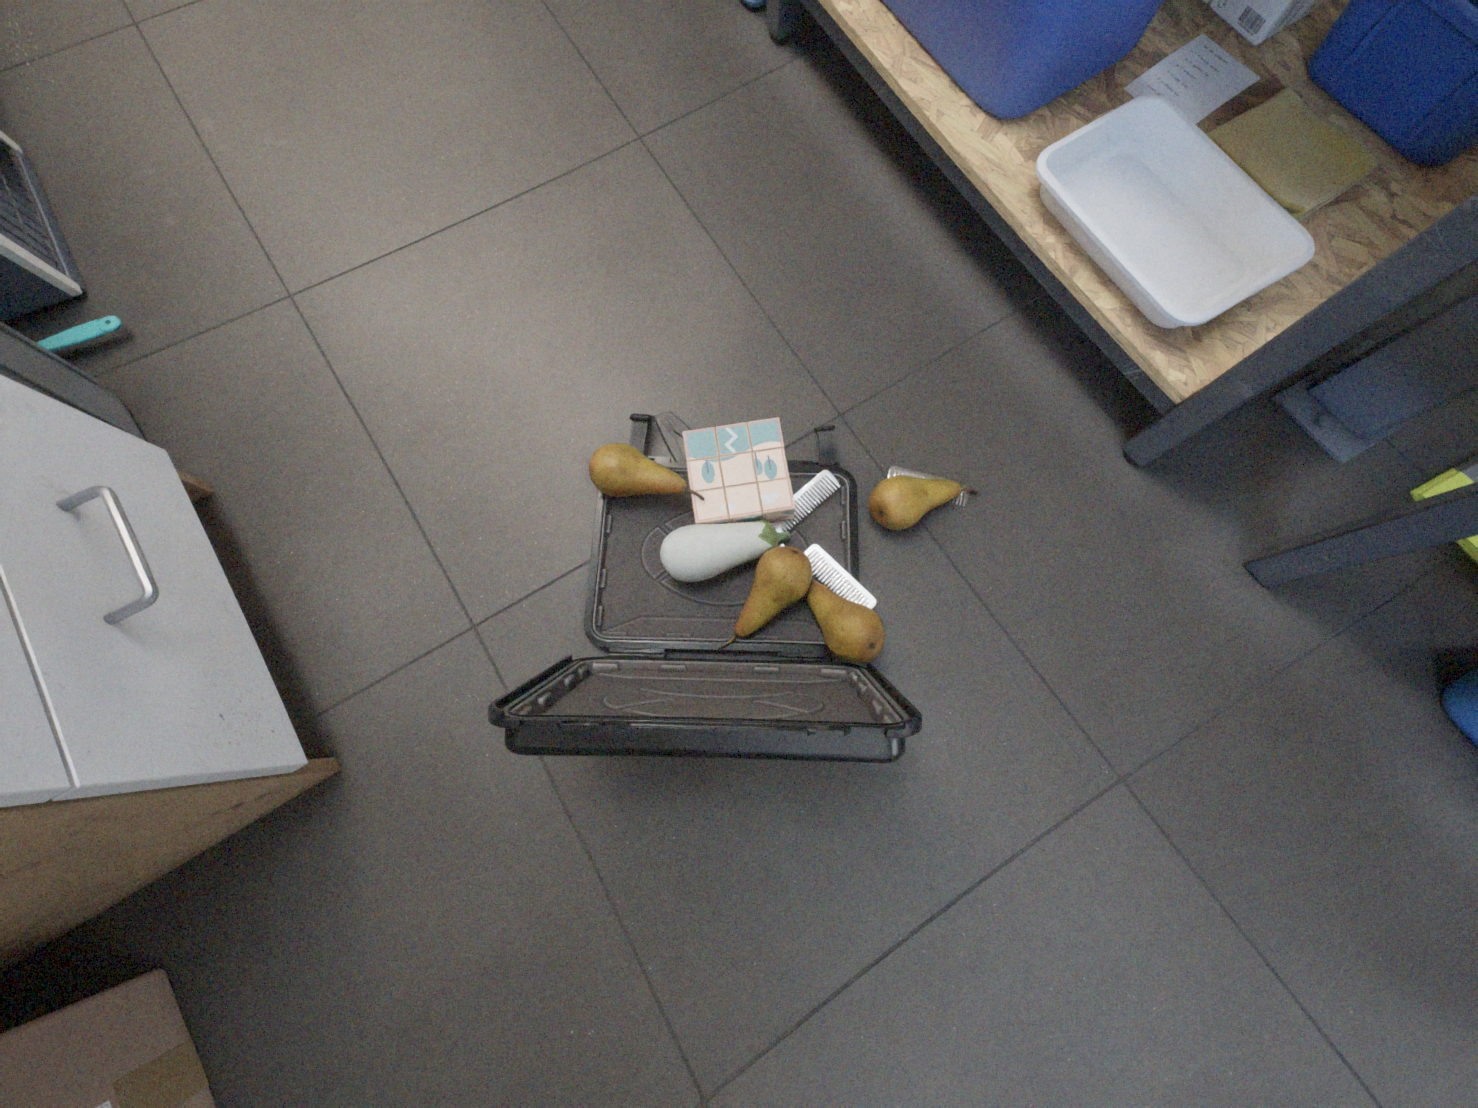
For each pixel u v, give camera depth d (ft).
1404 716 2.624
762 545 2.577
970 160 2.817
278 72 3.510
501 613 2.712
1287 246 2.546
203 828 2.245
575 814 2.492
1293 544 2.591
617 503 2.807
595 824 2.482
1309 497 2.878
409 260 3.205
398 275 3.181
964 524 2.836
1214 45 2.975
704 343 3.093
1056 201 2.645
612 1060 2.281
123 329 3.076
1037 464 2.919
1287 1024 2.335
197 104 3.443
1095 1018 2.328
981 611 2.725
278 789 2.327
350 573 2.759
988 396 3.017
